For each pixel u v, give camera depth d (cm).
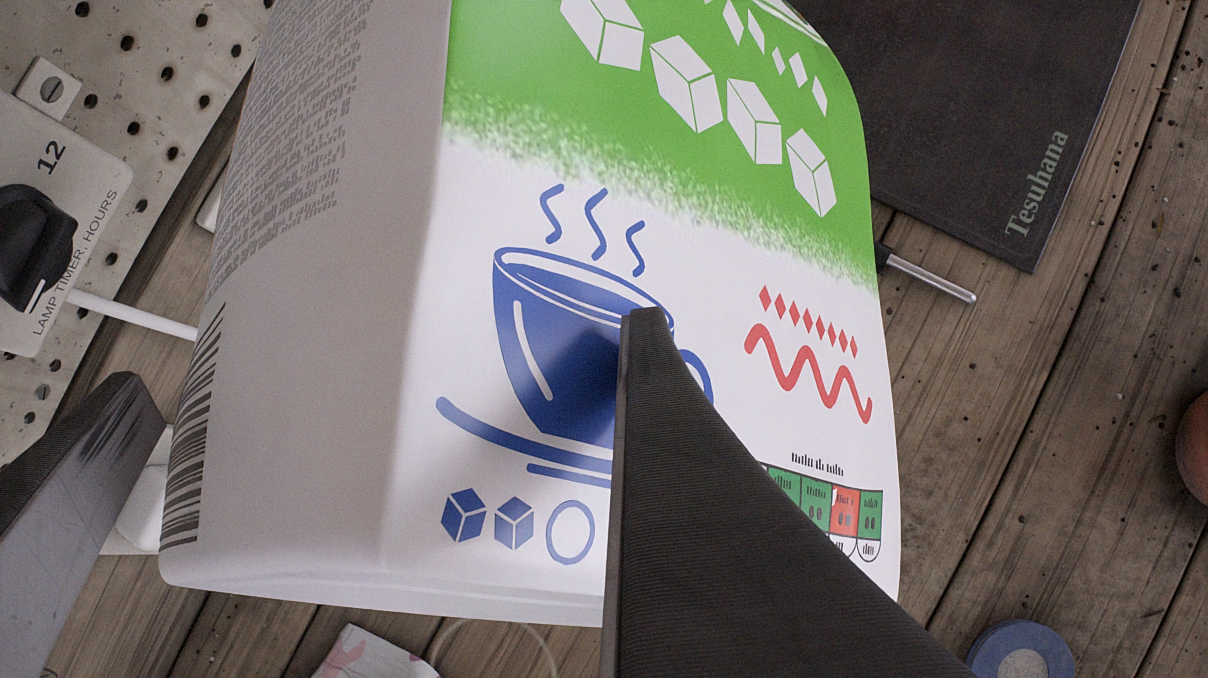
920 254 44.5
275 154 11.5
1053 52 45.0
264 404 9.6
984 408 42.2
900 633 5.4
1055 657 37.7
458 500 8.4
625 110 11.4
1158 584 38.7
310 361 9.1
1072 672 37.4
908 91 46.1
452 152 9.3
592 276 10.3
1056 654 37.7
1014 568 40.3
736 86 13.7
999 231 43.6
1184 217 42.1
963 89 45.5
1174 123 43.2
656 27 12.5
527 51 10.4
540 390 9.3
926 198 44.7
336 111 10.5
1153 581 38.8
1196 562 38.5
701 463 7.3
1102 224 42.9
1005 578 40.3
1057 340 42.2
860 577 5.9
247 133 13.1
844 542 13.2
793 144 14.6
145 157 32.1
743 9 14.7
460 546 8.4
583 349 9.8
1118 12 44.7
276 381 9.5
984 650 38.4
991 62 45.5
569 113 10.6
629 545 6.6
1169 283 41.6
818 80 16.3
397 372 8.3
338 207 9.7
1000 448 41.7
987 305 43.3
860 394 14.3
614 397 10.0
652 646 5.7
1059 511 40.5
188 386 12.0
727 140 13.0
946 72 45.9
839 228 15.1
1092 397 41.3
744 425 11.7
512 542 8.8
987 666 38.2
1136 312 41.7
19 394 31.1
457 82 9.6
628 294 10.6
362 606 13.9
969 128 45.0
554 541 9.2
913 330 43.7
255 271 10.8
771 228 13.3
